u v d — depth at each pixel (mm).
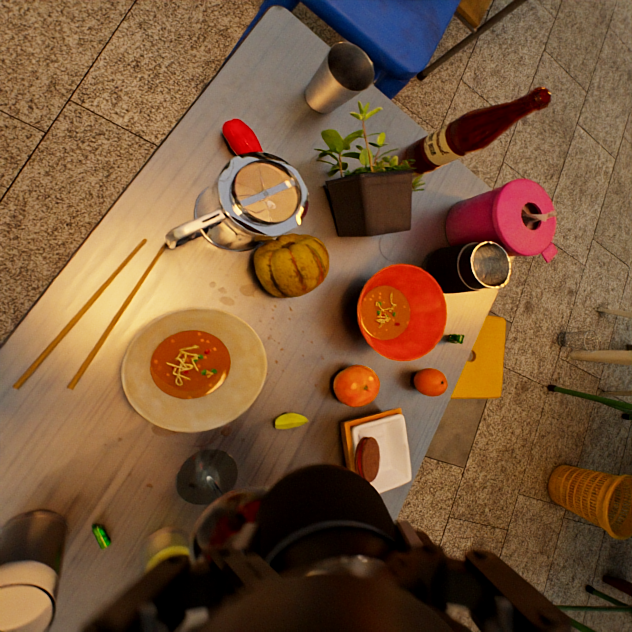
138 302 500
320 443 604
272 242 534
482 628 149
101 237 483
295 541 205
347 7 736
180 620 156
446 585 162
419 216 696
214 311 477
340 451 619
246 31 848
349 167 637
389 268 587
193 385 509
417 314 654
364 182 535
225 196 435
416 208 694
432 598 150
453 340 706
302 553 194
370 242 651
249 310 561
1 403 438
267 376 570
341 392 581
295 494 244
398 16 787
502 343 1094
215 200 449
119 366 489
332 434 613
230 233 479
